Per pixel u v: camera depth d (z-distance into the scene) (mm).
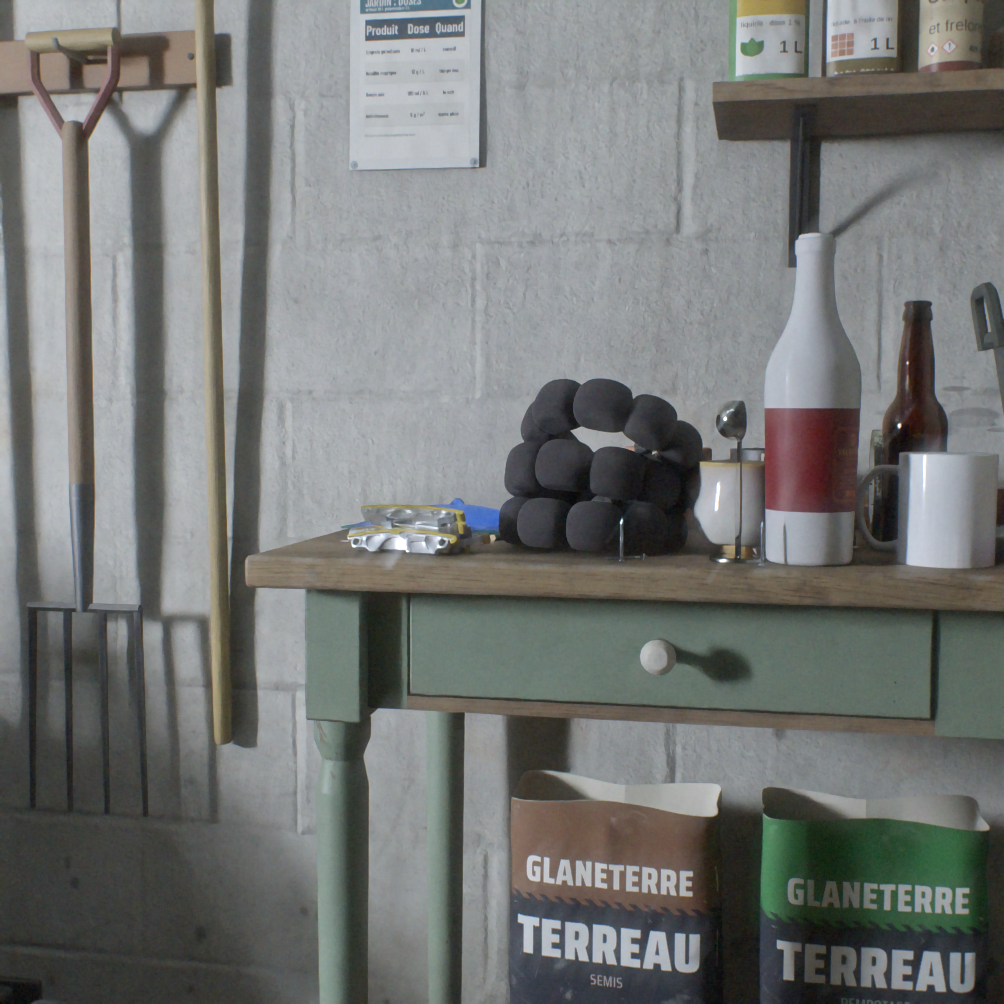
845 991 1413
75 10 1746
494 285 1659
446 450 1687
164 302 1755
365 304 1698
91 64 1726
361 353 1703
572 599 1165
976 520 1079
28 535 1819
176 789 1801
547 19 1623
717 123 1495
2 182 1789
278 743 1767
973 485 1076
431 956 1643
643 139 1612
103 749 1748
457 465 1686
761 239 1591
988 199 1534
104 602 1802
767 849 1436
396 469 1703
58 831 1842
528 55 1631
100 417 1784
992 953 1595
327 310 1709
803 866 1417
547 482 1174
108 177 1757
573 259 1638
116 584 1796
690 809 1545
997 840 1584
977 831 1387
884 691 1115
